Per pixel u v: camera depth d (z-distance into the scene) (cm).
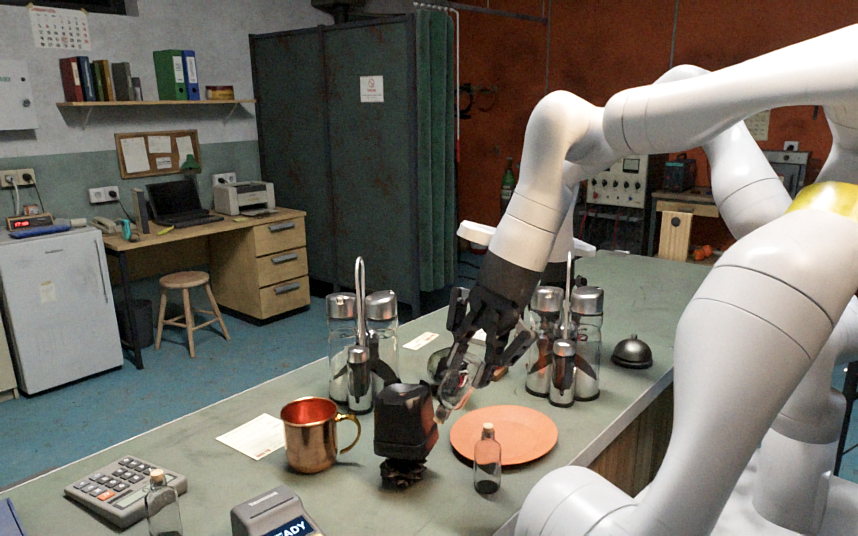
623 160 466.4
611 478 125.4
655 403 139.5
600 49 504.6
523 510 44.7
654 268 203.0
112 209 387.4
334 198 418.8
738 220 89.0
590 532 40.2
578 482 44.2
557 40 527.3
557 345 109.0
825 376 78.8
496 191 604.9
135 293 408.3
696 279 190.3
